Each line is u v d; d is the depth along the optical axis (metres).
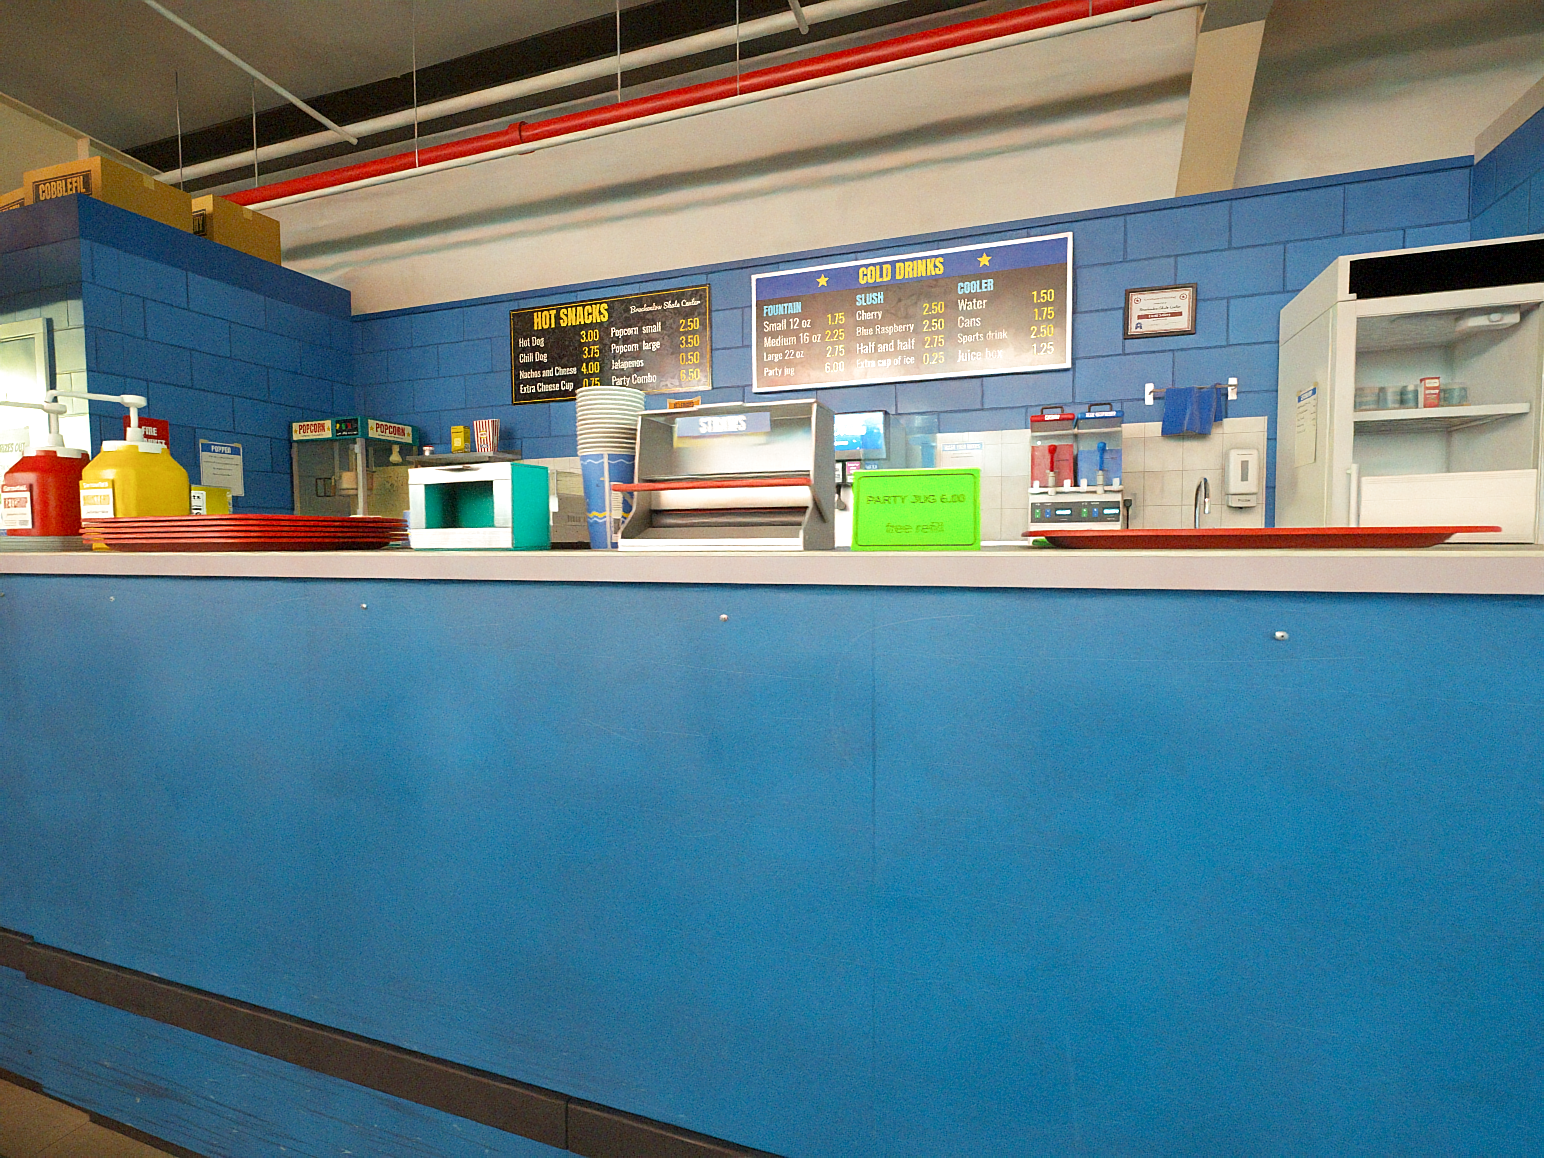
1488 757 0.556
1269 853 0.608
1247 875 0.614
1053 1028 0.672
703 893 0.784
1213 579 0.583
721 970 0.782
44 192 3.632
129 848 1.103
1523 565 0.519
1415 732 0.571
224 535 1.031
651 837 0.802
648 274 3.970
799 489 0.850
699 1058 0.796
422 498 0.974
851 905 0.730
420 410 4.544
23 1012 1.234
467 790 0.884
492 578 0.817
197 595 1.026
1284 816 0.603
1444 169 2.828
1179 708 0.624
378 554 0.873
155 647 1.061
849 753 0.723
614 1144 0.821
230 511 1.801
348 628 0.935
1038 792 0.666
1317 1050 0.603
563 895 0.845
